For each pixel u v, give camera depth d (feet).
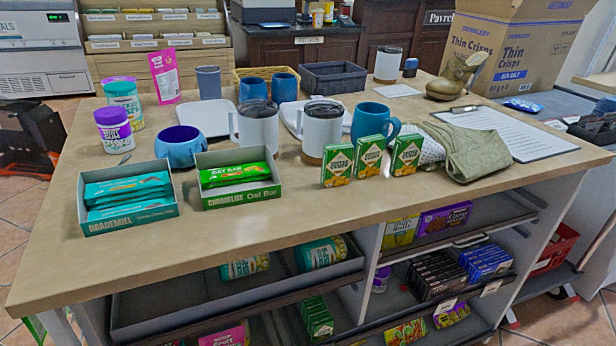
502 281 3.690
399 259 2.847
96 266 1.622
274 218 1.961
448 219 3.082
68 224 1.858
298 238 1.894
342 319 3.242
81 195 1.865
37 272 1.582
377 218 2.067
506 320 4.546
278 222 1.934
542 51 4.217
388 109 2.493
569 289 4.910
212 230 1.859
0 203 6.551
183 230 1.850
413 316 3.313
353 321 3.204
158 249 1.727
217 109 3.256
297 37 7.773
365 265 2.766
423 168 2.450
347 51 8.475
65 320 1.739
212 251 1.729
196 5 7.697
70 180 2.204
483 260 3.587
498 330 4.679
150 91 7.405
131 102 2.689
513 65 4.156
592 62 4.561
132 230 1.836
